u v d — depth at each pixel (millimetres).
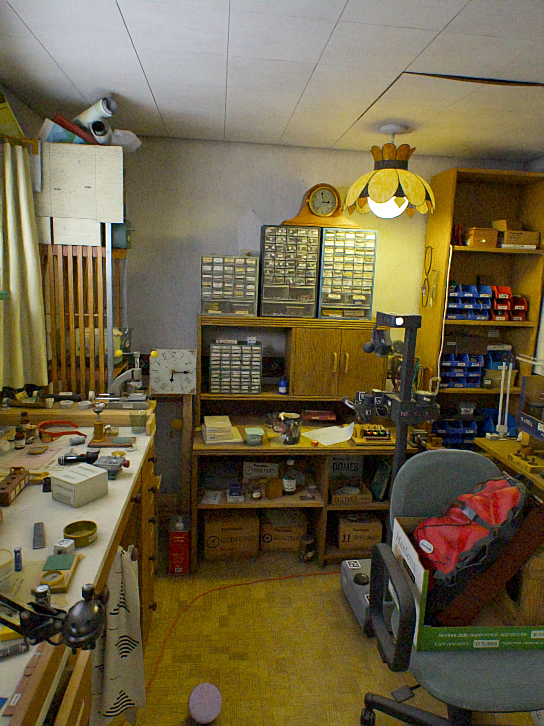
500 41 1486
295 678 1942
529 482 1489
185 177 2828
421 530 1605
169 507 2769
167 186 2826
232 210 2887
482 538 1433
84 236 2157
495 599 1647
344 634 2188
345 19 1394
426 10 1328
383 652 1492
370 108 2130
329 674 1968
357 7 1328
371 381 2846
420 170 2964
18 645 837
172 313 2953
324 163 2897
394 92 1922
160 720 1740
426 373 2828
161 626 2191
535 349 2905
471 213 3001
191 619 2241
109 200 2138
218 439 2537
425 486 1708
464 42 1502
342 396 2845
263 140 2758
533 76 1734
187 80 1905
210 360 2751
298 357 2775
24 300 2095
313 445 2540
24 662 820
